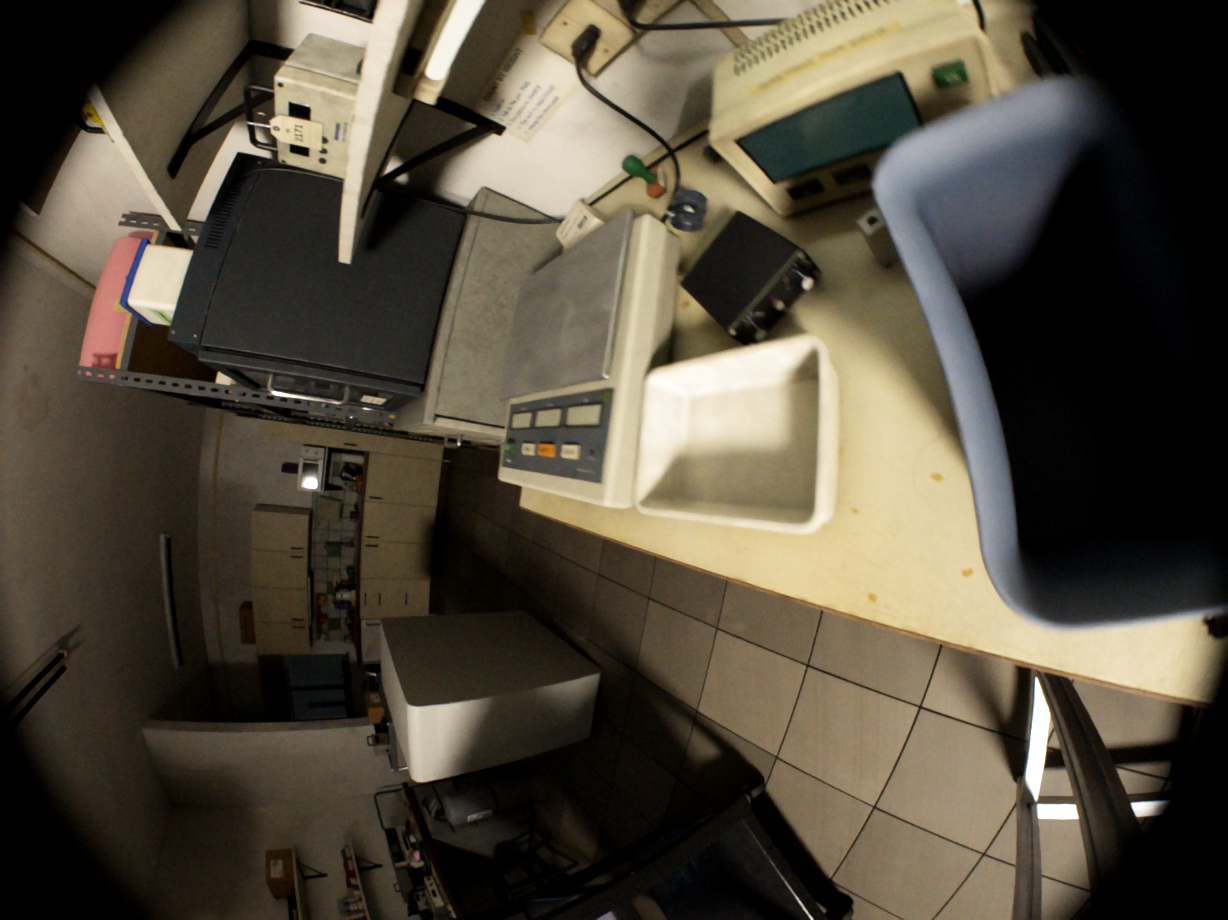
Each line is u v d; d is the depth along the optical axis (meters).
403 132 0.441
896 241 0.116
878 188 0.119
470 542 3.164
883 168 0.116
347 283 0.498
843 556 0.250
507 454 0.562
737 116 0.200
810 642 0.954
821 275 0.273
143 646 1.500
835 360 0.265
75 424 0.867
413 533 3.684
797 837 0.824
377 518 3.444
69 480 0.854
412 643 1.553
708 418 0.359
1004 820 0.421
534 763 2.062
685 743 1.234
